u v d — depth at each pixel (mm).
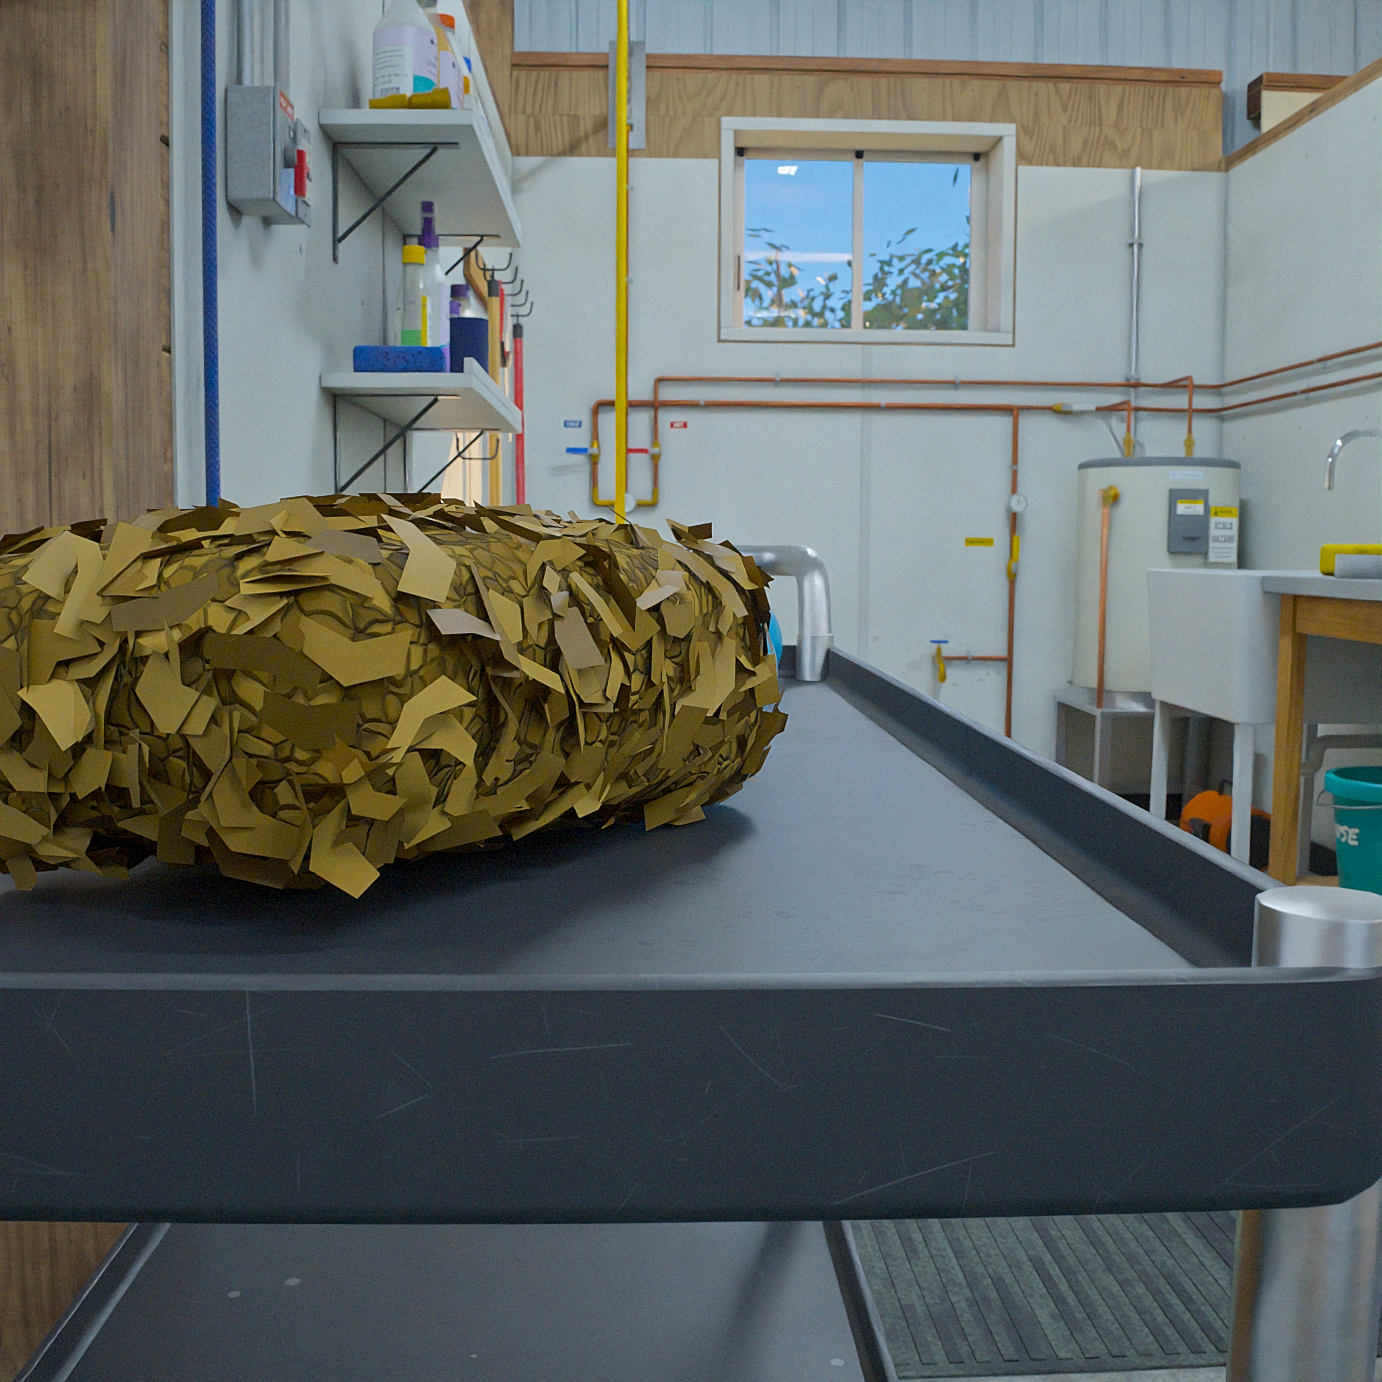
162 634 305
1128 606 4439
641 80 4696
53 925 336
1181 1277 1832
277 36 1576
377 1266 873
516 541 373
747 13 4874
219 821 300
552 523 440
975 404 4810
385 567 313
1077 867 402
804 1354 780
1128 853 372
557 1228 927
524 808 370
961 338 4818
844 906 362
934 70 4737
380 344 2332
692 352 4790
